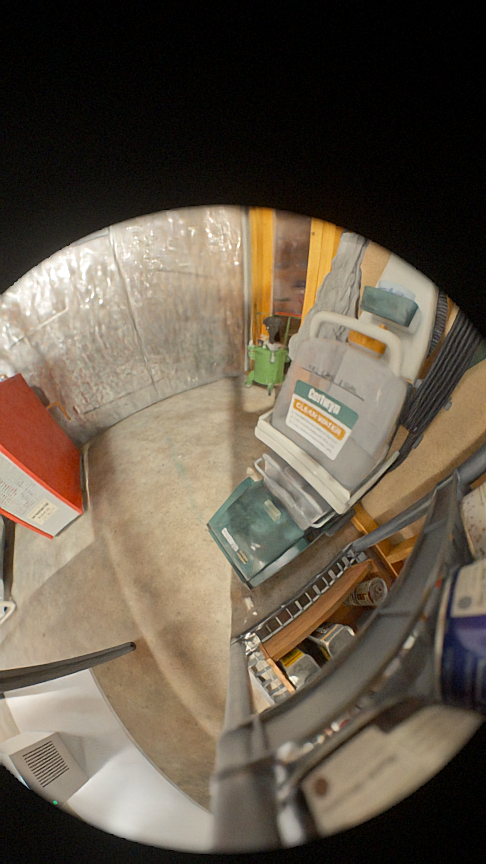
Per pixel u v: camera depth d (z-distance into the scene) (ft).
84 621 1.781
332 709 0.215
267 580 1.928
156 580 1.998
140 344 2.278
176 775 0.835
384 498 1.677
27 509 1.522
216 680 1.499
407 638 0.242
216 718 1.287
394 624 0.325
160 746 1.073
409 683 0.191
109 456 3.048
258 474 2.540
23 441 1.168
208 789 0.713
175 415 3.424
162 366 3.021
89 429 3.210
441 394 0.347
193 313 2.123
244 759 0.192
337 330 0.585
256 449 2.768
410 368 0.388
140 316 1.715
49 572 2.087
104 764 0.478
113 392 2.888
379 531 1.299
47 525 1.954
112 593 1.944
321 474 0.944
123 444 3.160
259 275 1.316
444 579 0.305
